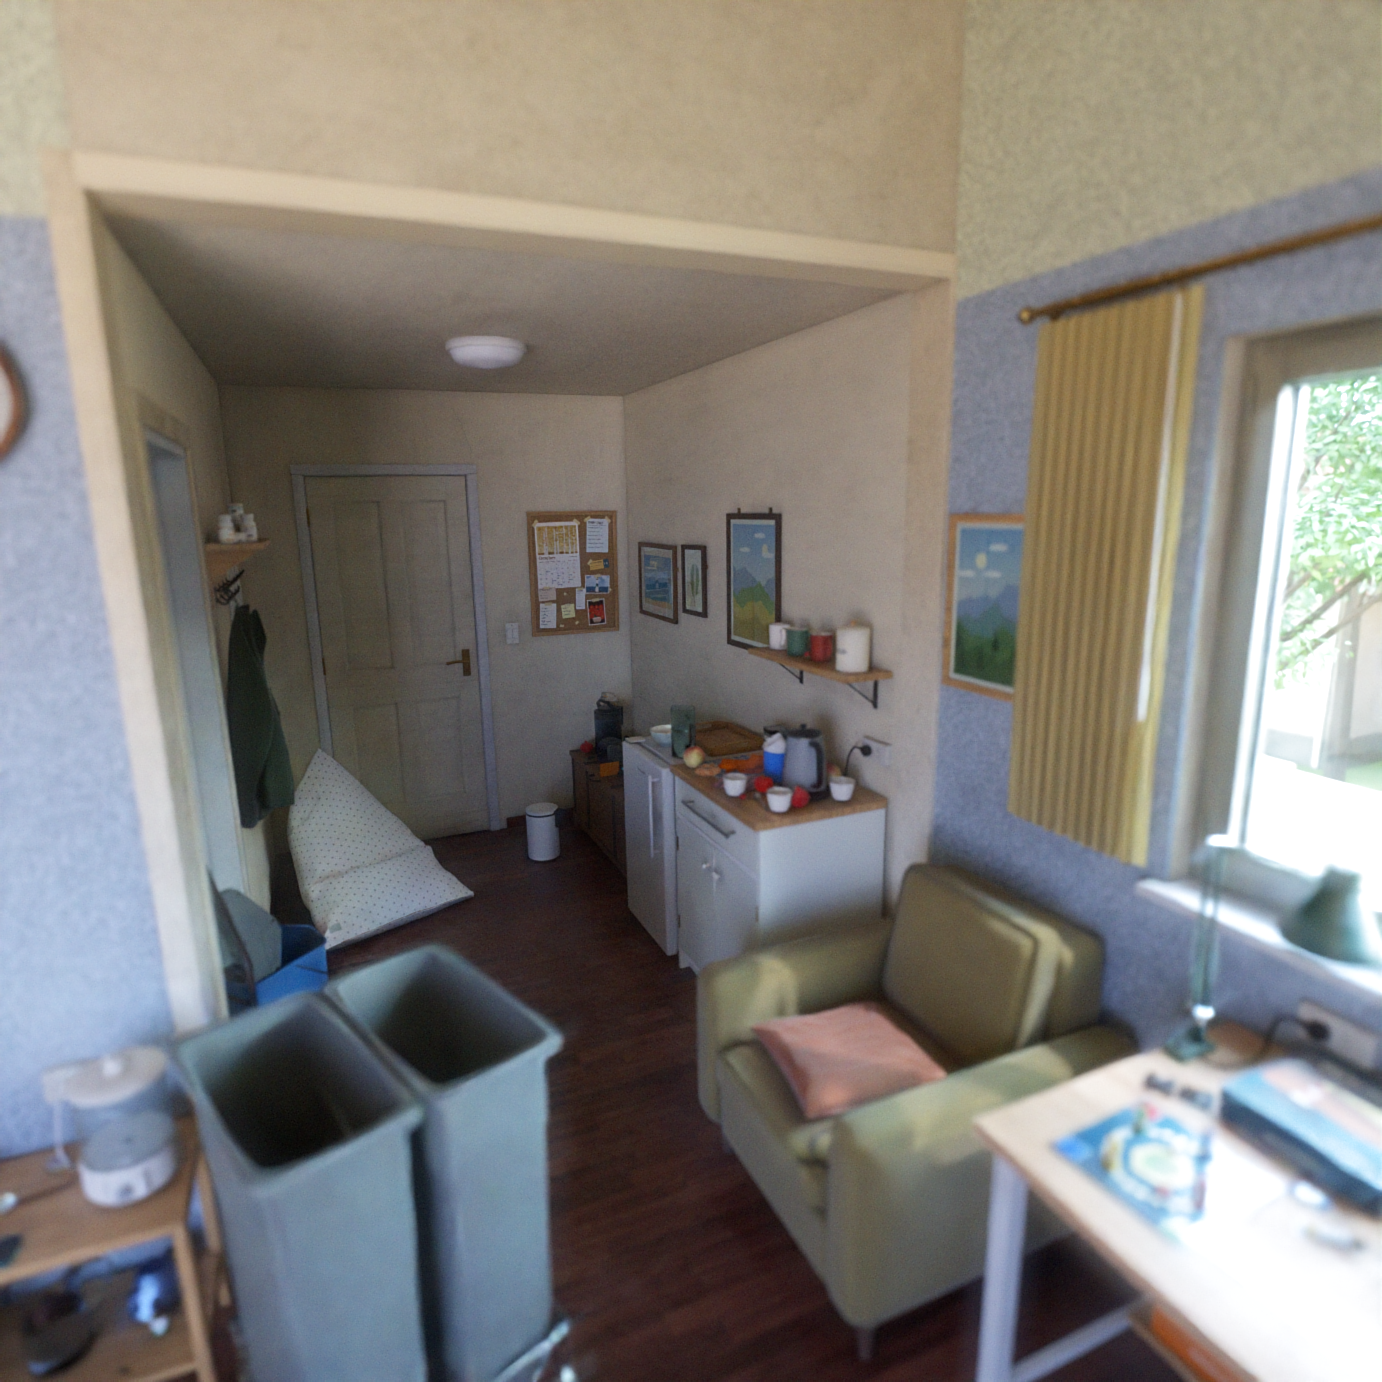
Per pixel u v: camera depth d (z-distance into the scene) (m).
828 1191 1.799
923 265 2.282
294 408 4.172
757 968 2.326
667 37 1.922
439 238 1.909
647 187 1.967
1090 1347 1.712
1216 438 1.731
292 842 3.965
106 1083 1.650
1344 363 1.535
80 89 1.529
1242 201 1.617
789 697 3.421
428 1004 1.922
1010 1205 1.507
